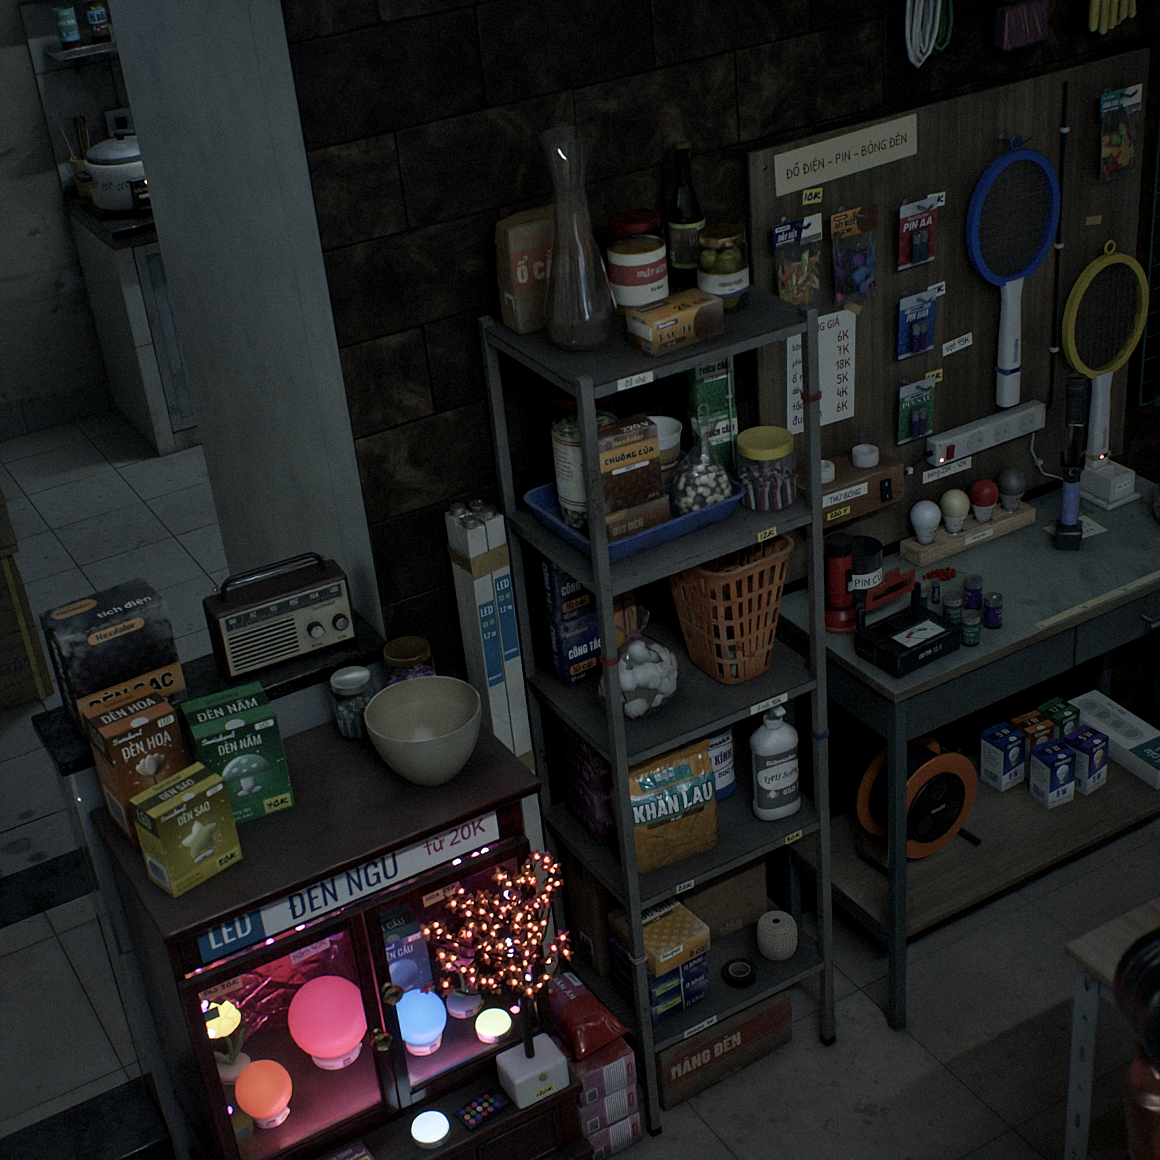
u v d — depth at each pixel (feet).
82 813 9.275
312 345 9.322
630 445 9.065
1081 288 11.184
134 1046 10.589
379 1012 9.411
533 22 8.823
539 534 9.561
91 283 20.269
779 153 9.800
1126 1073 5.325
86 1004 11.390
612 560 9.195
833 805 12.272
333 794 9.194
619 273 9.084
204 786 8.520
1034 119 10.652
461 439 9.567
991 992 11.752
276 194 9.053
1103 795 12.171
